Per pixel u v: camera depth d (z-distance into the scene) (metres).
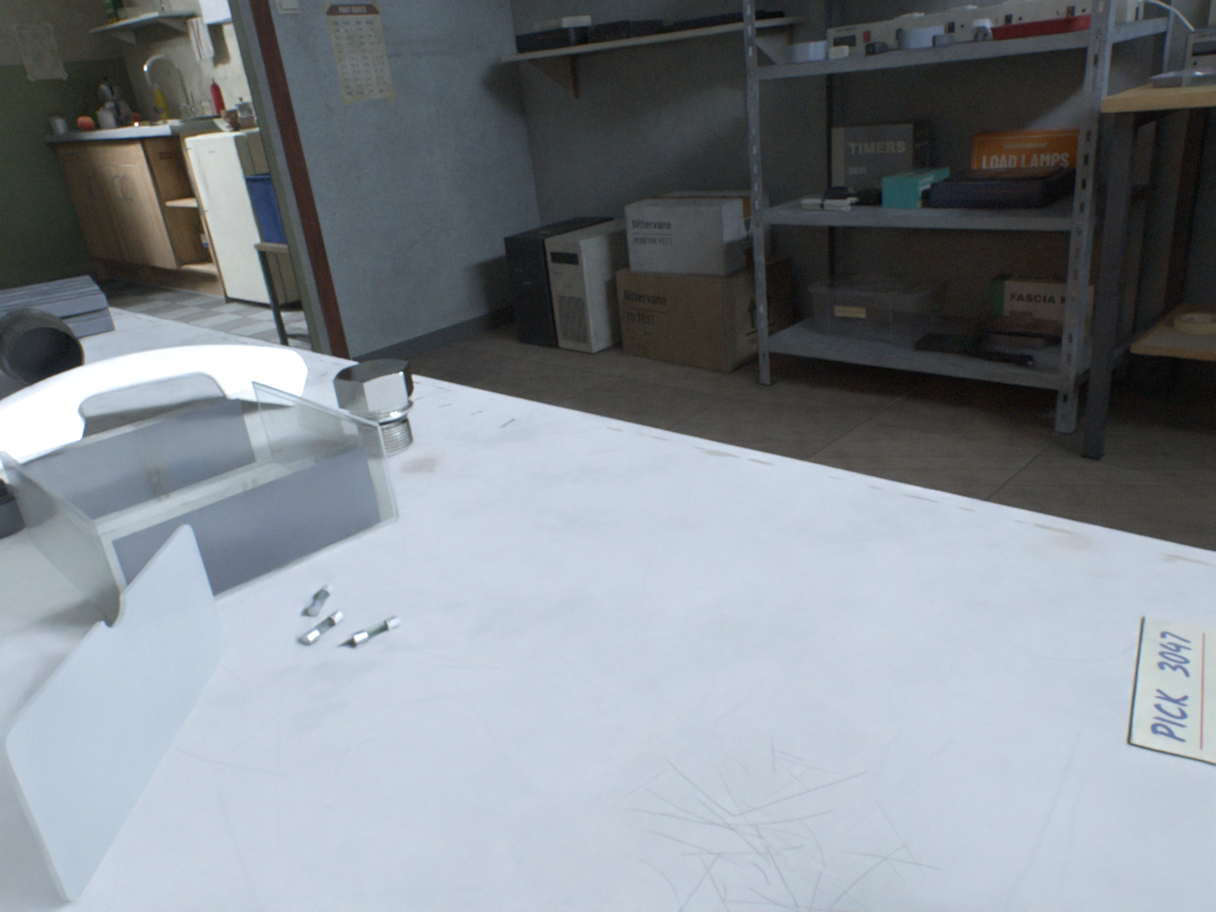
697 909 0.254
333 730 0.342
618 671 0.355
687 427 2.654
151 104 6.097
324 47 3.199
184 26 5.460
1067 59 2.468
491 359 3.519
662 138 3.432
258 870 0.284
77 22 5.928
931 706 0.318
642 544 0.446
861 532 0.434
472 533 0.477
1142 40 2.346
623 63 3.436
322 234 3.317
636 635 0.376
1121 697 0.313
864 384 2.818
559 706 0.340
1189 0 2.259
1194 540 1.817
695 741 0.314
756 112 2.599
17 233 5.900
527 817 0.291
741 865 0.265
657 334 3.229
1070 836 0.263
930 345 2.568
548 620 0.393
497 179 3.824
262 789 0.317
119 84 6.153
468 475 0.548
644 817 0.286
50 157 5.952
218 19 4.940
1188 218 2.336
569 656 0.368
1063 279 2.586
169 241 5.292
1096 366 2.104
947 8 2.622
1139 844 0.259
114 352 0.937
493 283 3.908
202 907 0.274
